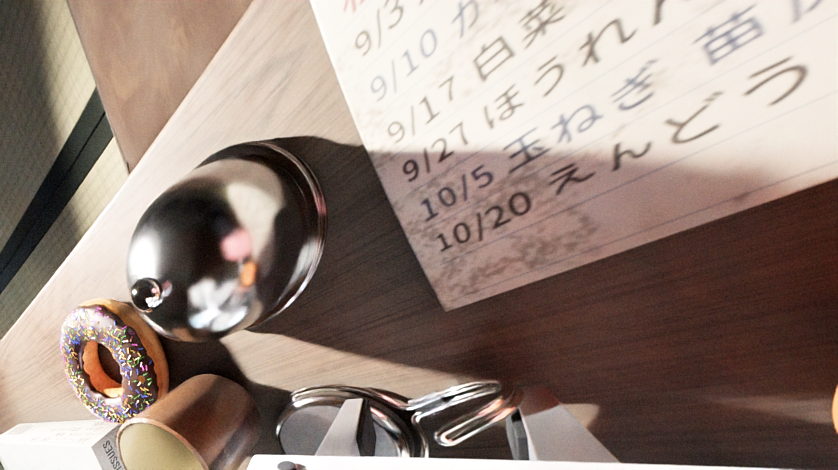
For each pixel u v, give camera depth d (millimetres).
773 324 128
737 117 111
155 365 252
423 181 141
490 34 123
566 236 130
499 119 127
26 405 475
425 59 131
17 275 910
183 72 437
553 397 145
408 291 166
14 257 883
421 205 144
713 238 126
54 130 642
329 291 183
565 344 149
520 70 122
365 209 163
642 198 121
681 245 129
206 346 243
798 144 109
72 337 287
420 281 163
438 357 171
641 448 153
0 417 556
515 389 150
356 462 124
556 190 127
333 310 186
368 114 142
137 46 453
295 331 202
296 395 211
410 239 149
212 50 414
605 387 150
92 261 274
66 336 292
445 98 131
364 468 121
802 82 106
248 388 238
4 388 494
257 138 175
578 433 129
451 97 131
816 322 126
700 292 131
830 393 130
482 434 176
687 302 133
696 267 130
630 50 113
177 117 193
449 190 139
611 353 145
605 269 137
